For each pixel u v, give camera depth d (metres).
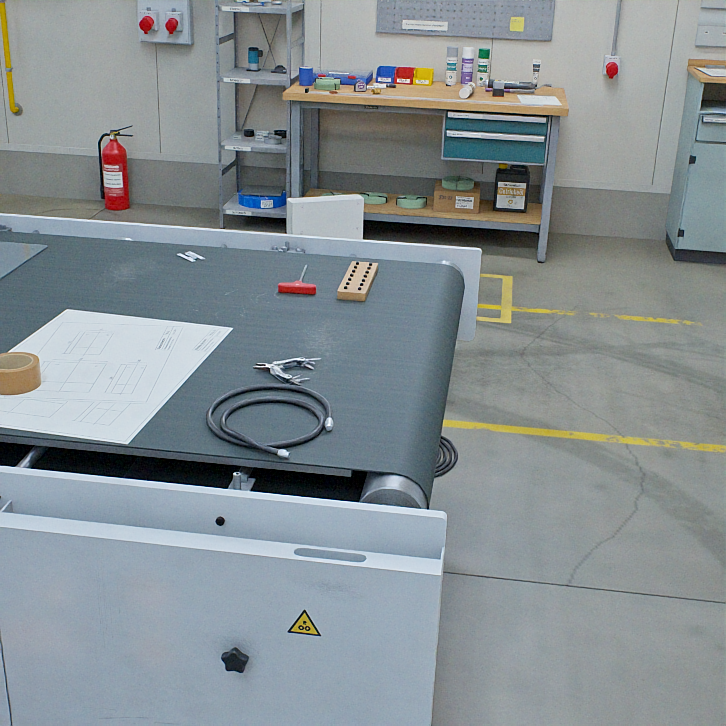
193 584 1.700
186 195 6.534
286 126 6.274
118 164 6.317
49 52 6.302
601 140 6.044
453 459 3.629
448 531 3.205
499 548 3.127
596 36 5.826
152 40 6.101
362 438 1.933
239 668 1.721
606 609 2.868
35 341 2.305
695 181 5.604
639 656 2.689
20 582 1.749
